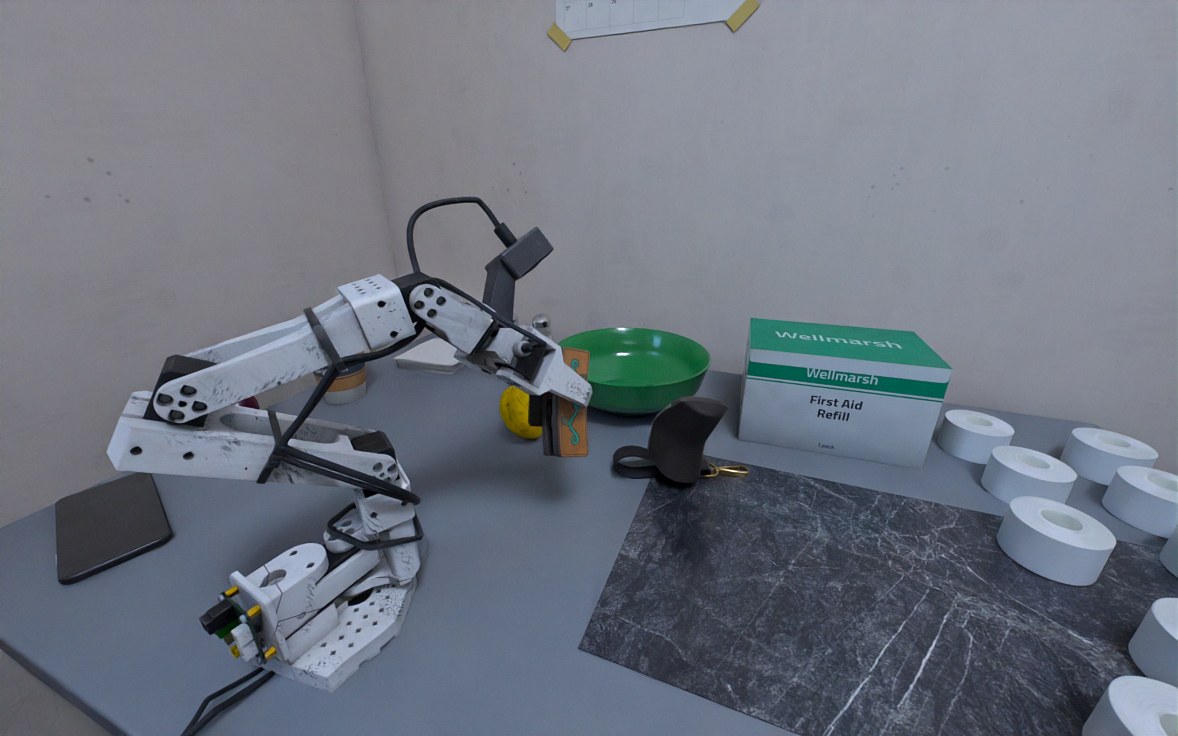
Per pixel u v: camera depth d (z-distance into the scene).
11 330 0.487
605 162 0.736
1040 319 0.595
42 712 0.550
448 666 0.310
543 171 0.781
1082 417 0.614
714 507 0.455
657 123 0.688
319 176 0.790
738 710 0.282
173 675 0.306
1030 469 0.449
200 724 0.268
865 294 0.661
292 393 0.796
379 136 0.881
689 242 0.729
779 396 0.538
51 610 0.352
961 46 0.536
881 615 0.343
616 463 0.494
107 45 0.527
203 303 0.651
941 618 0.340
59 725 0.566
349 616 0.329
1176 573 0.373
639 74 0.674
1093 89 0.508
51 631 0.336
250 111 0.676
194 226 0.629
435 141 0.839
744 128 0.647
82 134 0.517
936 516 0.442
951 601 0.353
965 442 0.526
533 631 0.334
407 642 0.326
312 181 0.780
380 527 0.314
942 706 0.284
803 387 0.525
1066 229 0.556
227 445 0.247
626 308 0.809
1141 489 0.421
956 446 0.534
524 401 0.537
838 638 0.326
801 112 0.616
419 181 0.882
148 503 0.455
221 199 0.655
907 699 0.288
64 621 0.343
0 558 0.401
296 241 0.767
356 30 0.820
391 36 0.801
